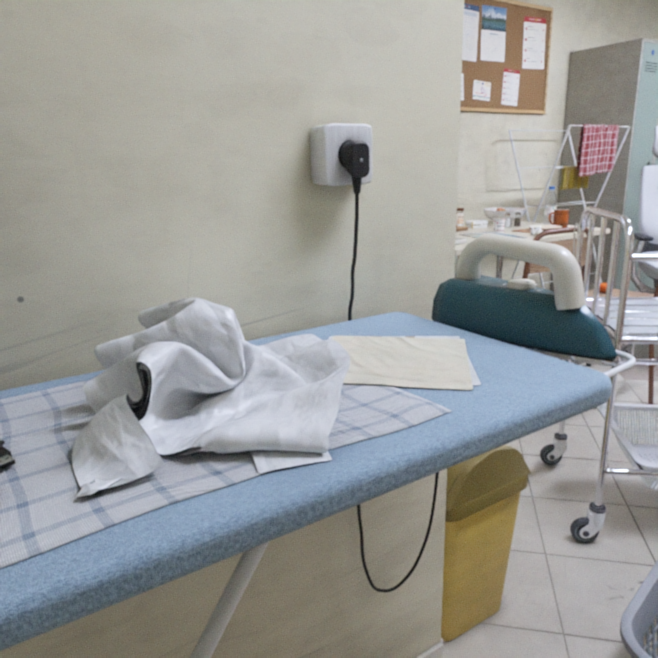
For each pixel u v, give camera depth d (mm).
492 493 1263
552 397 564
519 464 1300
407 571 1121
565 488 1977
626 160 3642
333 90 796
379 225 892
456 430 499
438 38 874
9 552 352
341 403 560
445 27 877
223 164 733
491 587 1390
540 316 738
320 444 454
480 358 680
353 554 1027
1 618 309
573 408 573
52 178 630
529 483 2015
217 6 685
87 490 404
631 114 3565
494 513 1303
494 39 3427
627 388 2816
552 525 1779
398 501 1061
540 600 1478
